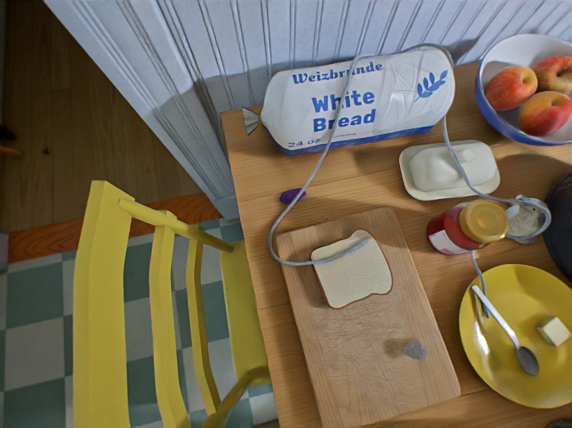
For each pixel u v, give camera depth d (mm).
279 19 422
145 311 1173
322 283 441
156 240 477
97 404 301
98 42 378
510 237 481
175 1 366
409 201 508
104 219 352
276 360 441
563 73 480
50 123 1402
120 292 379
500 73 490
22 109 1423
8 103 1433
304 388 431
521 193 511
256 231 494
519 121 502
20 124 1401
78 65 1491
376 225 478
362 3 428
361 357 426
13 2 1603
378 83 425
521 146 535
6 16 1577
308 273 458
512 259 481
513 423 419
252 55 473
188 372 1114
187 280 577
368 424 404
